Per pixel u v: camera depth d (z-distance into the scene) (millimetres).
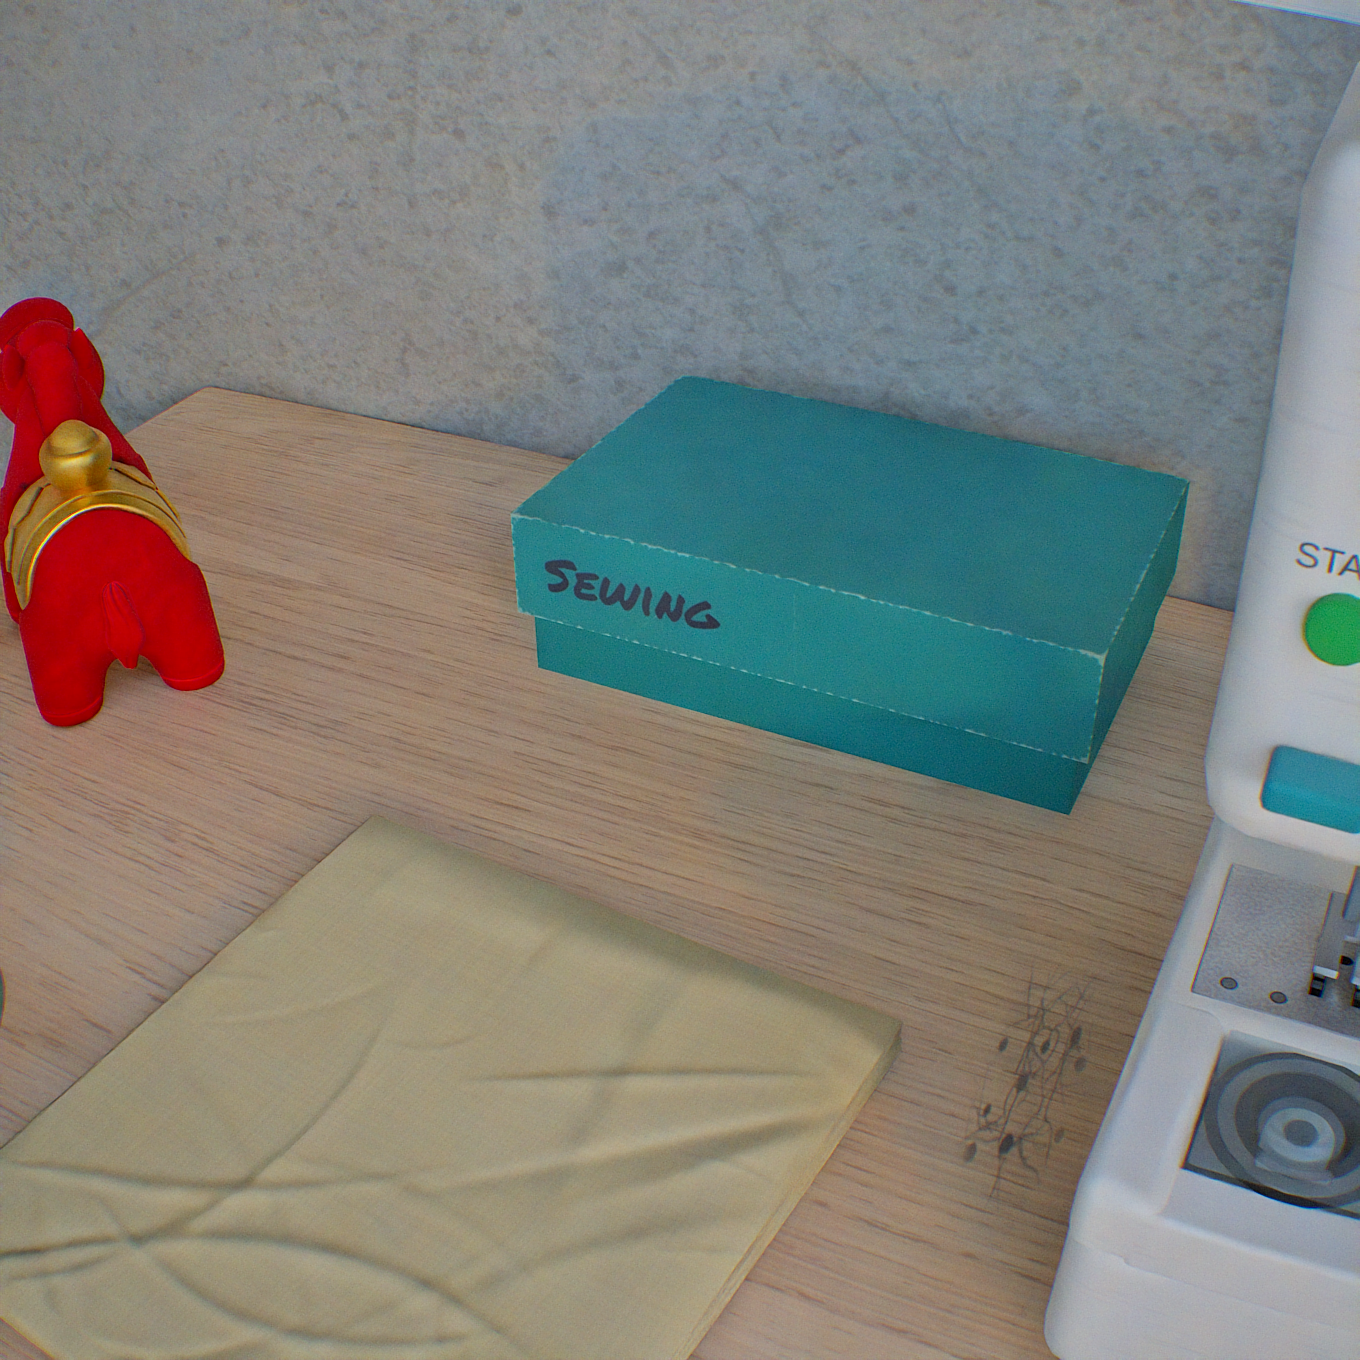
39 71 816
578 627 603
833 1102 430
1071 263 621
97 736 597
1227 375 614
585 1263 389
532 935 488
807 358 701
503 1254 393
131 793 567
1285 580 267
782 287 688
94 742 594
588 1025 458
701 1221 399
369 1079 443
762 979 470
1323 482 254
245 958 482
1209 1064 353
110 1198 405
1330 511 256
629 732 594
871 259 661
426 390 809
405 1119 431
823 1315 388
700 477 611
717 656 580
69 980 488
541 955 482
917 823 548
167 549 590
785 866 531
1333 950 365
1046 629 520
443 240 756
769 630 563
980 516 583
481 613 664
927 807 555
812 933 504
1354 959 375
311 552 709
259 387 862
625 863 534
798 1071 440
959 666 534
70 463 574
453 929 491
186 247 834
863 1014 457
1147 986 480
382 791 567
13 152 857
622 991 469
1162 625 649
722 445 633
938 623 529
